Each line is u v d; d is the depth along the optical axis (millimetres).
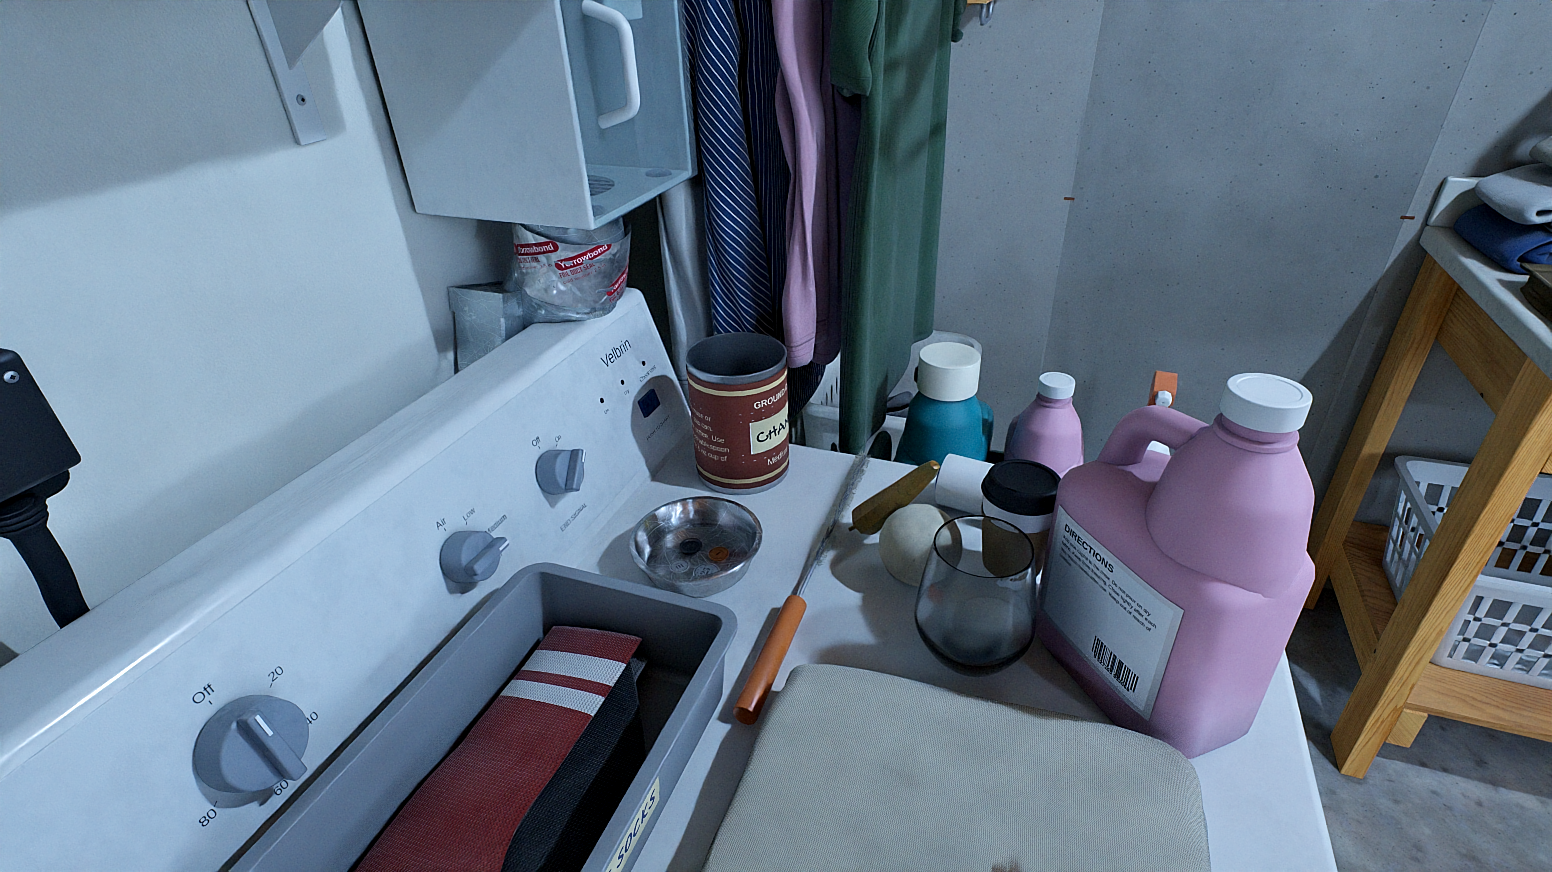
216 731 437
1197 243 1674
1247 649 488
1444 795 1496
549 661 583
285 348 616
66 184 471
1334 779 1527
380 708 537
